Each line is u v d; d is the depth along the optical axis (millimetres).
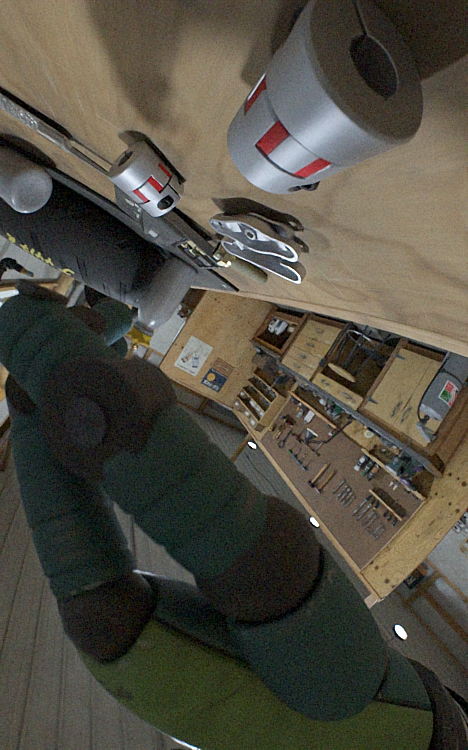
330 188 79
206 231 212
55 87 76
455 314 93
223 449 7061
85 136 124
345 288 154
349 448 2714
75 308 64
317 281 174
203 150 96
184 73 53
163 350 7300
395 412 1886
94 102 83
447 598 3363
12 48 53
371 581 1785
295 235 131
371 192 68
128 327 81
